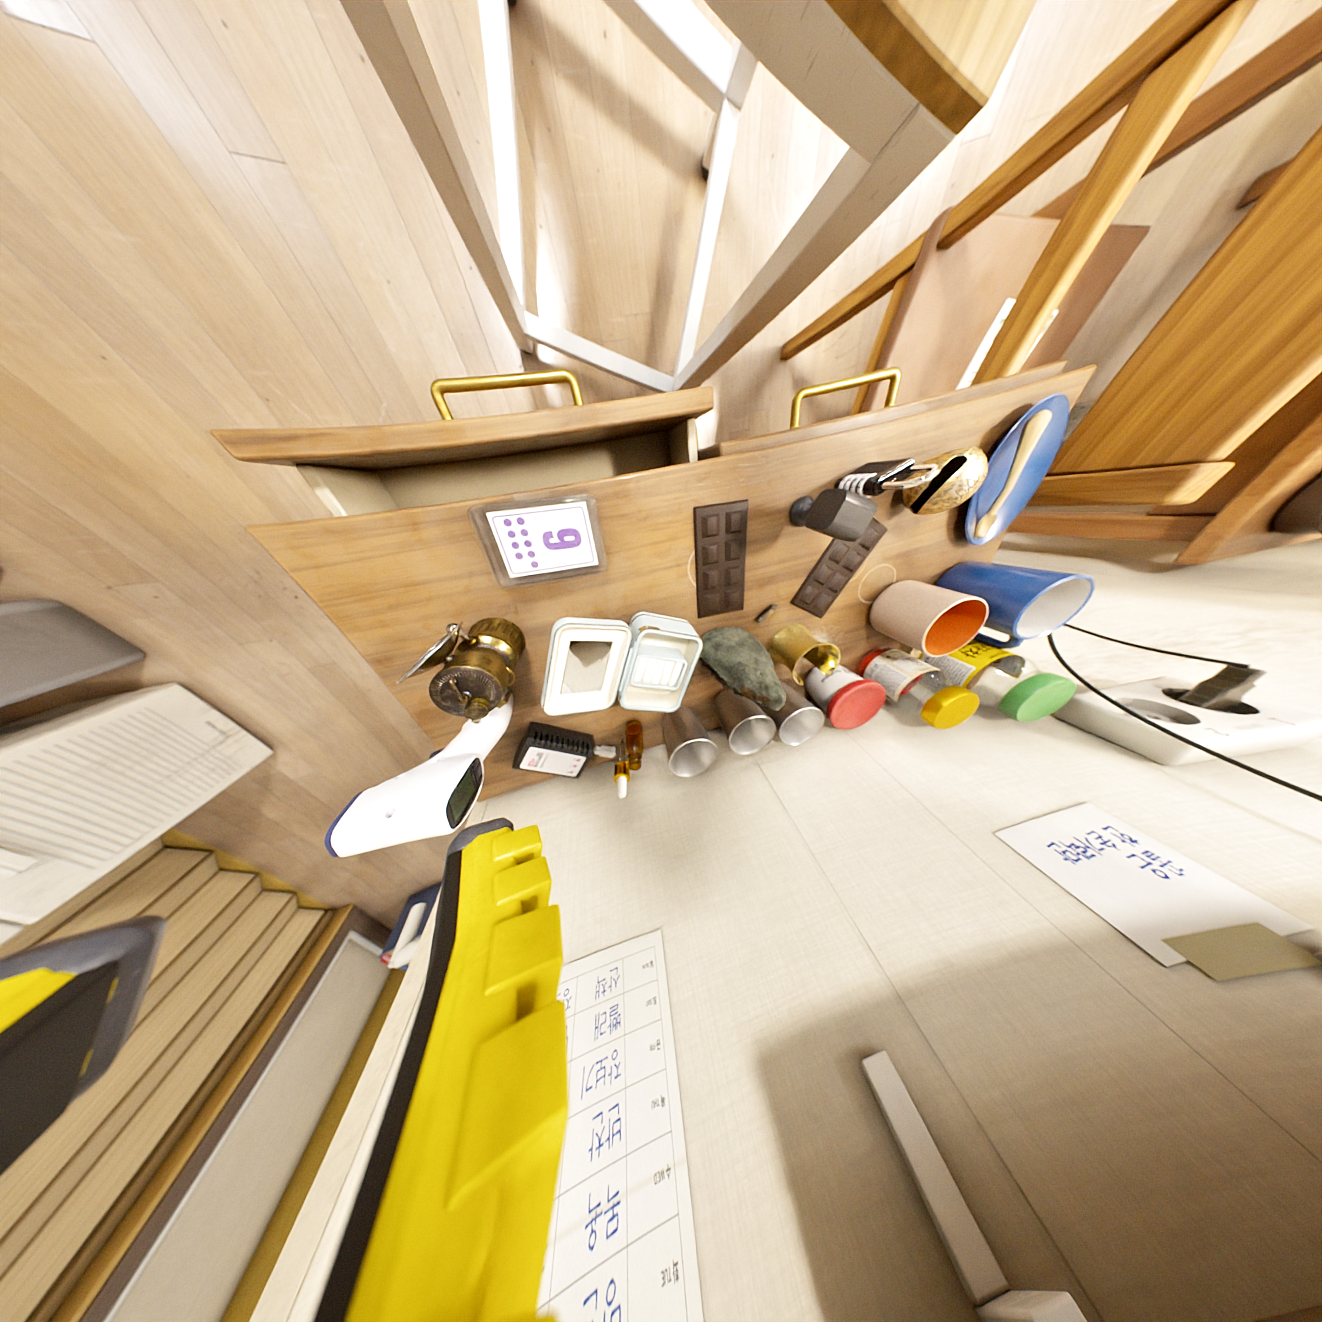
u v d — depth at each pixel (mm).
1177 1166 209
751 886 306
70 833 824
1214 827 324
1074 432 402
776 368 955
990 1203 200
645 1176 210
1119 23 868
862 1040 234
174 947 1189
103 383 738
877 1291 188
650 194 757
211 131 649
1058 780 361
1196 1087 225
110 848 857
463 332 777
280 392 770
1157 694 400
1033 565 800
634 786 418
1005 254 597
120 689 980
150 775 916
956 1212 191
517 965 52
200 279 700
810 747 429
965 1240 188
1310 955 266
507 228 640
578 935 297
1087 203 423
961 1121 214
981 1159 207
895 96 238
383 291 733
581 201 738
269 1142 1312
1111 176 412
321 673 1062
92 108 635
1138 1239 197
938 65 224
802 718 436
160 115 641
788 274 364
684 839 350
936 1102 218
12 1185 1017
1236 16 376
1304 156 330
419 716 345
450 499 359
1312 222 321
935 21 217
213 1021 1272
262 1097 1295
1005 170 494
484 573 292
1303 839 318
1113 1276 191
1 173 650
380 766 1276
